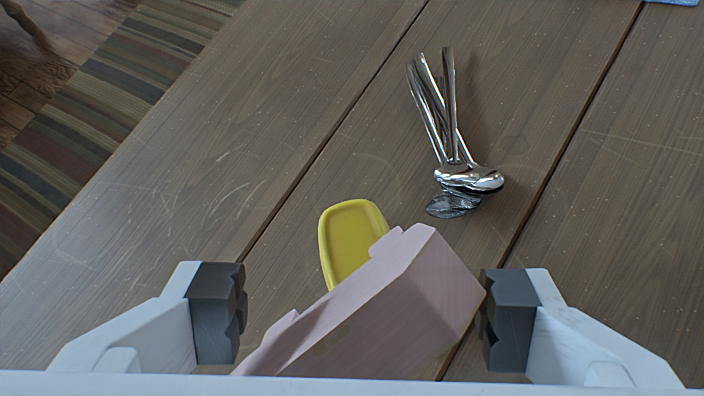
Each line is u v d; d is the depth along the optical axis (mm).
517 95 506
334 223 317
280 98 553
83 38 1791
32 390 78
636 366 94
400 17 575
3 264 1433
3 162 1596
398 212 473
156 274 486
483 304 129
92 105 1640
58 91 1692
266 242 482
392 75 542
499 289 117
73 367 93
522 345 116
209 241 492
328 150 515
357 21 583
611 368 93
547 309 111
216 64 590
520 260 435
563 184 458
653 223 430
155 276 485
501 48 534
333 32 582
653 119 471
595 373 92
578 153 469
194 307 115
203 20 1725
